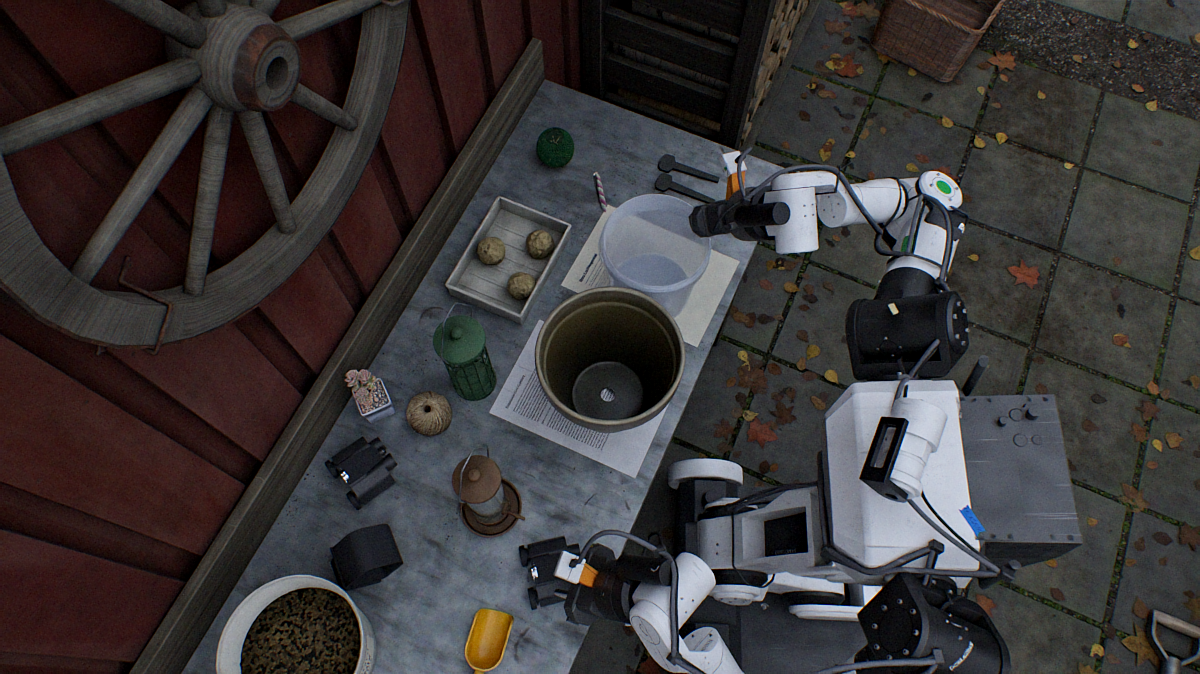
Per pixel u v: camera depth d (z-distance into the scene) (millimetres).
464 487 1291
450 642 1408
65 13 757
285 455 1422
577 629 1418
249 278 1056
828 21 3047
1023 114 2891
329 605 1333
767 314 2581
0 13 713
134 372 1050
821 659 2029
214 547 1349
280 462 1415
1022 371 2518
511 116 1778
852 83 2940
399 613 1426
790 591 1943
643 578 1144
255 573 1450
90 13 780
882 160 2811
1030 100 2915
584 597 1266
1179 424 2453
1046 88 2936
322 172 1167
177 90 838
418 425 1503
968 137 2851
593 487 1514
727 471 2192
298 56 909
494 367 1605
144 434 1093
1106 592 2263
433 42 1397
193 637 1374
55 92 799
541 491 1510
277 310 1273
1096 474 2392
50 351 917
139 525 1162
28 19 727
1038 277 2638
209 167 930
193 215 957
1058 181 2784
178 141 863
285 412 1419
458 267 1641
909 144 2838
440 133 1600
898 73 2959
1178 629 2206
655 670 2173
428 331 1634
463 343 1395
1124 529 2330
